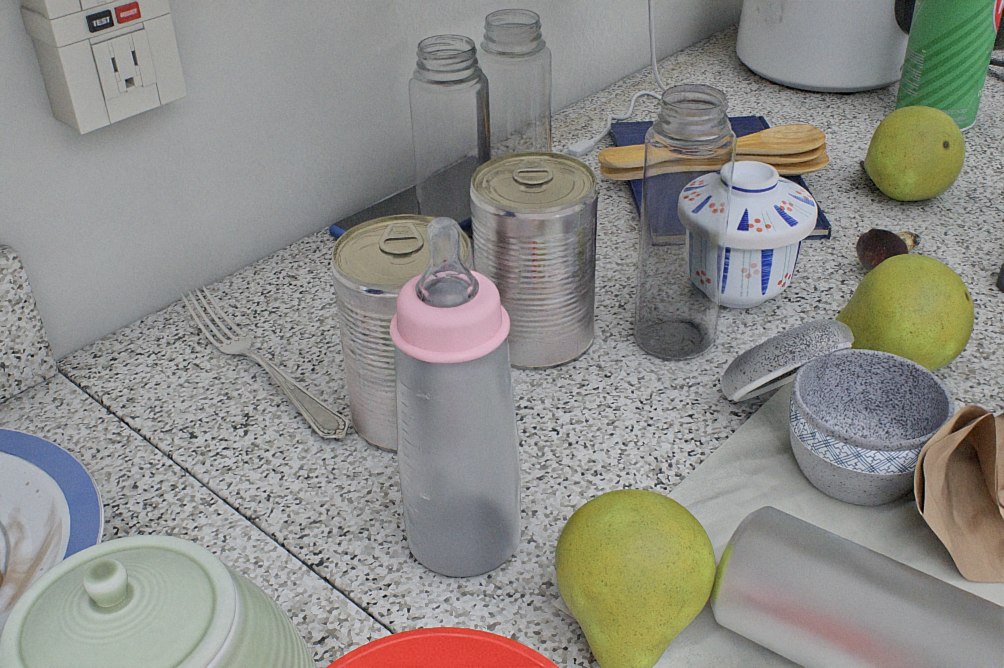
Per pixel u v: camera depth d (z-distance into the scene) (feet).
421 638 1.082
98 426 2.056
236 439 2.014
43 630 1.208
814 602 1.452
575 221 1.991
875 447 1.693
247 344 2.248
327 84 2.500
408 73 2.678
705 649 1.592
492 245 2.029
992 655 1.349
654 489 1.874
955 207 2.642
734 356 2.178
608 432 2.000
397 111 2.699
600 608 1.489
